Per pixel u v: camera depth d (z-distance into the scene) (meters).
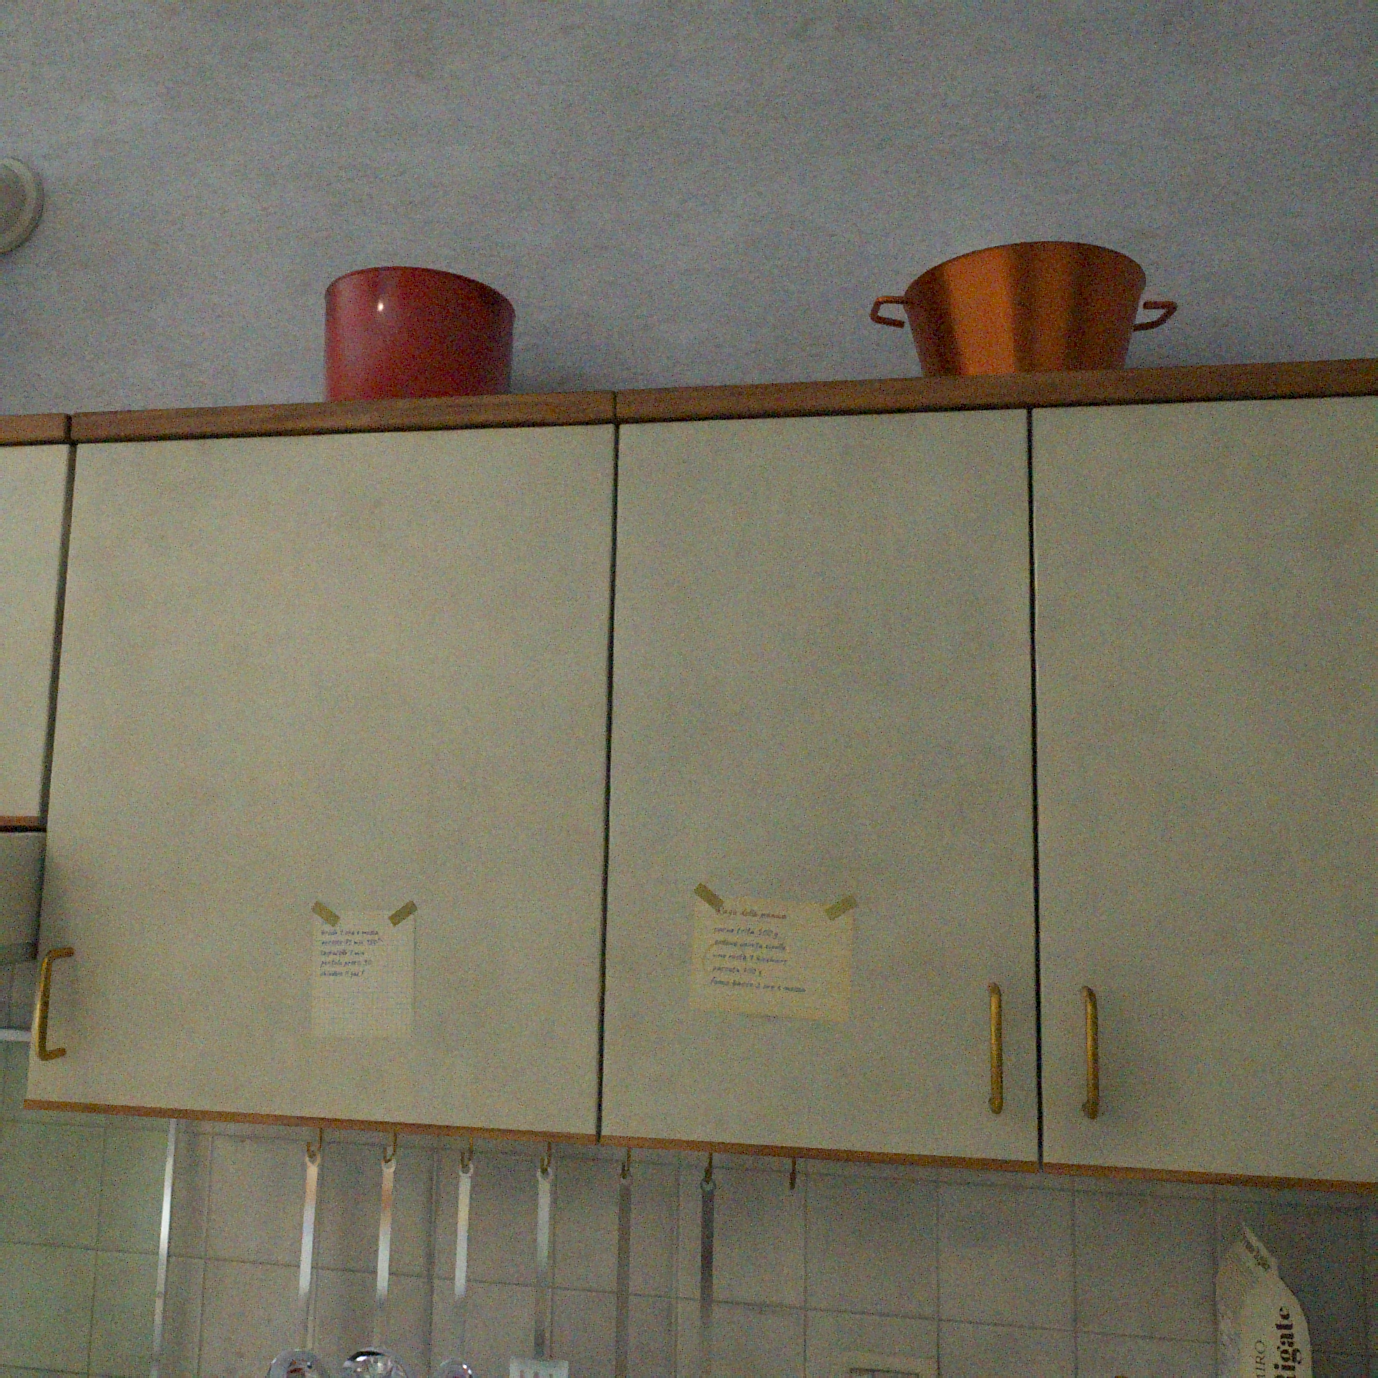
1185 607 1.124
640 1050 1.158
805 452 1.200
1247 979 1.078
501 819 1.207
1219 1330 1.260
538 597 1.228
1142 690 1.122
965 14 1.578
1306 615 1.106
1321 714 1.094
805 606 1.182
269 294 1.697
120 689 1.293
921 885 1.134
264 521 1.288
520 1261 1.484
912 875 1.136
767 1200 1.445
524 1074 1.174
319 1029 1.211
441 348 1.361
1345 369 1.116
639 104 1.639
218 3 1.767
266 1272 1.535
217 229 1.723
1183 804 1.104
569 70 1.662
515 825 1.204
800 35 1.612
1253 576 1.117
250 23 1.754
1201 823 1.100
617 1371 1.383
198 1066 1.229
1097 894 1.107
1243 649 1.111
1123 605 1.133
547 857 1.195
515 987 1.185
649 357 1.594
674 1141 1.142
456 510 1.254
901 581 1.170
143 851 1.266
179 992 1.242
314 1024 1.213
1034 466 1.163
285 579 1.276
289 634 1.268
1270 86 1.502
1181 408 1.146
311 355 1.675
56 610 1.319
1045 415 1.166
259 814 1.250
